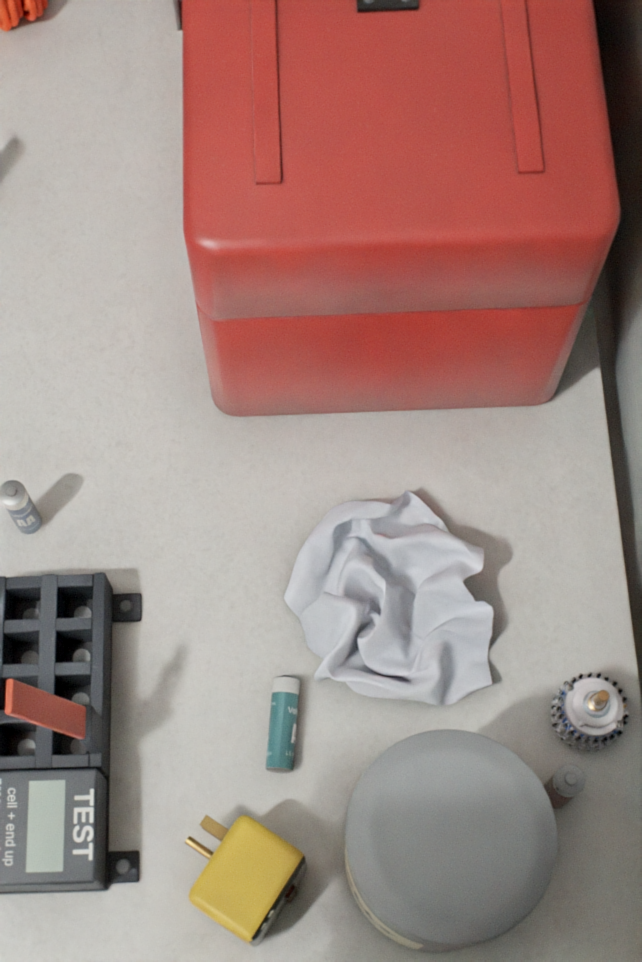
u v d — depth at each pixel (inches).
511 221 24.47
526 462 30.84
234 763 28.66
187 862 27.98
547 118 25.22
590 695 27.56
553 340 28.07
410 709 28.94
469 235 24.45
